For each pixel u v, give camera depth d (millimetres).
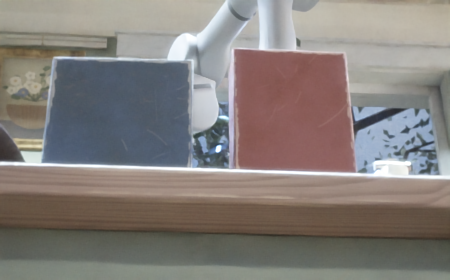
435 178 729
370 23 4036
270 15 1153
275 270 732
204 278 724
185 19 3994
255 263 734
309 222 734
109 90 792
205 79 1327
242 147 768
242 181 716
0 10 3949
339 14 4020
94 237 737
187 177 714
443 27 4056
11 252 725
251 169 757
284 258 738
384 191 719
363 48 4009
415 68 3984
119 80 798
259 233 749
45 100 3738
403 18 4038
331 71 816
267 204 711
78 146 761
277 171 724
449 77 3977
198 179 714
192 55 1321
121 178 710
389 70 3982
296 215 725
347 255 743
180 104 787
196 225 738
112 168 714
